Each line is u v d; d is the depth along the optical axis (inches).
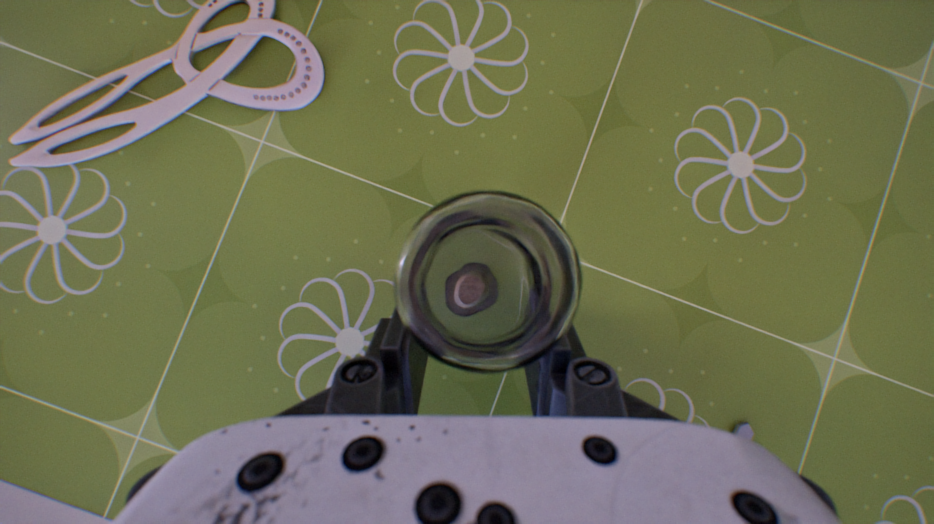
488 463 2.12
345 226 6.88
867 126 7.27
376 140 6.98
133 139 6.74
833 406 6.97
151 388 6.64
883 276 7.12
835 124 7.25
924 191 7.23
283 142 6.93
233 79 6.96
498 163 7.02
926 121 7.30
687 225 7.07
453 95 7.07
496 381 6.82
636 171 7.09
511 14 7.18
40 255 6.70
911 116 7.30
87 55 6.91
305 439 2.29
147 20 6.97
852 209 7.17
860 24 7.37
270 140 6.92
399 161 6.97
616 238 7.02
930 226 7.20
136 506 1.97
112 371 6.64
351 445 2.23
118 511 6.52
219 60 6.70
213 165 6.87
